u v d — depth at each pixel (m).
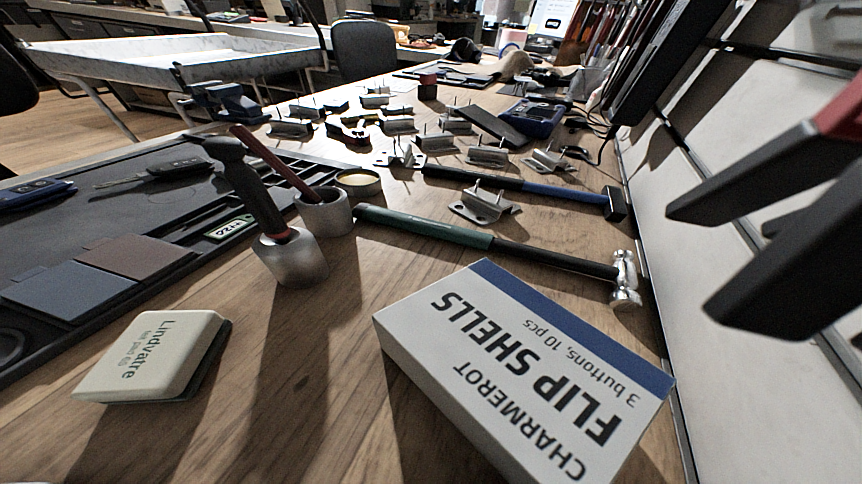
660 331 0.236
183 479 0.143
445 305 0.162
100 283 0.208
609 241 0.328
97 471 0.143
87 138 1.982
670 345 0.213
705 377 0.175
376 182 0.349
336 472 0.150
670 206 0.108
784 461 0.123
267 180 0.361
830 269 0.055
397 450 0.160
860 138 0.061
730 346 0.167
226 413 0.167
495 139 0.552
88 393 0.145
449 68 1.053
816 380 0.123
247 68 1.146
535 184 0.388
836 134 0.062
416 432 0.167
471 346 0.144
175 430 0.158
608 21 0.679
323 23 3.102
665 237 0.277
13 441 0.149
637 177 0.404
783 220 0.099
